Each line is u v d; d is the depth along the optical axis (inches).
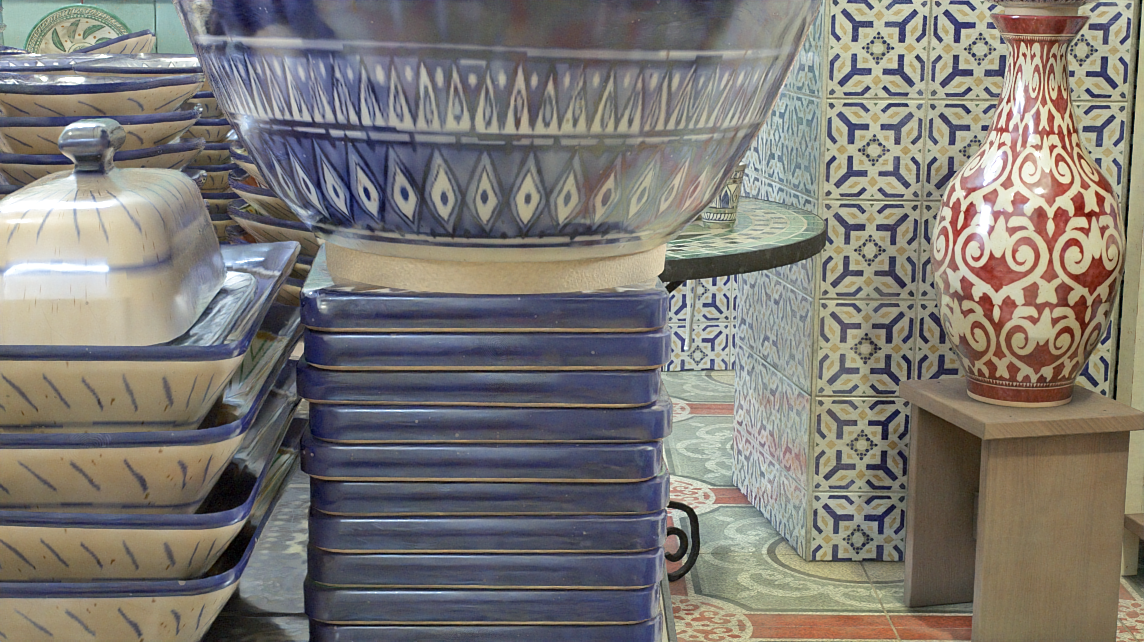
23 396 19.54
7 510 19.96
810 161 112.86
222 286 24.14
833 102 110.71
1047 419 97.74
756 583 111.73
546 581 22.54
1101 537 100.52
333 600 22.52
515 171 20.55
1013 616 99.95
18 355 19.19
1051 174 97.07
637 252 22.56
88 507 19.96
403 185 20.82
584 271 22.05
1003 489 98.39
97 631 20.00
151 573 20.00
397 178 20.78
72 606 19.68
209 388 19.66
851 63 110.29
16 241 20.42
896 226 112.10
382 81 20.04
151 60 48.93
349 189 21.18
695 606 107.59
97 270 20.36
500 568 22.50
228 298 24.18
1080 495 99.70
